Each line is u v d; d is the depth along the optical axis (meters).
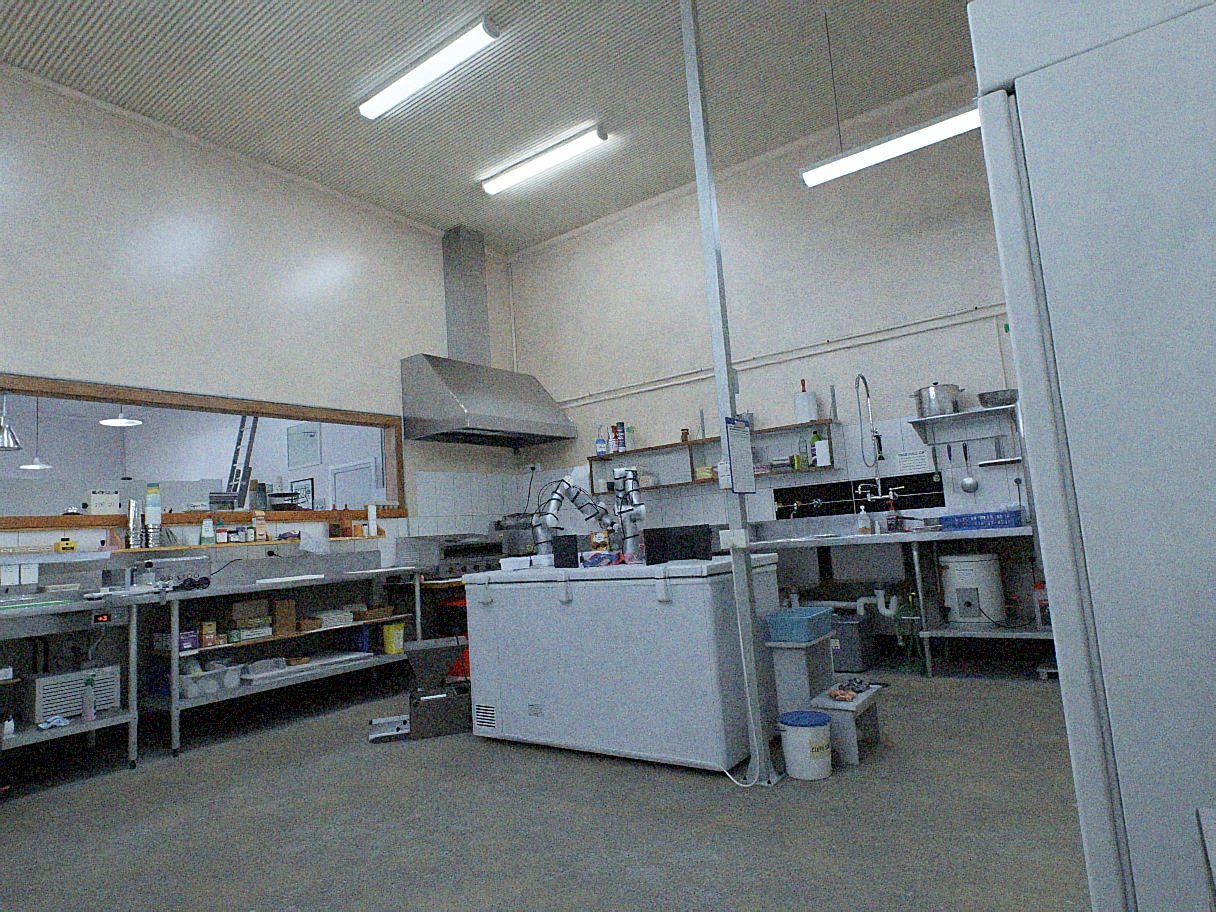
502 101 4.966
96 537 4.324
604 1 4.102
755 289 5.978
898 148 3.990
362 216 6.231
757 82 4.972
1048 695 3.827
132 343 4.627
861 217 5.480
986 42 1.317
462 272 6.762
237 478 10.524
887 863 2.123
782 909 1.915
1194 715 1.099
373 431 9.004
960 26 4.545
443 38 4.299
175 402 4.776
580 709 3.366
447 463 6.656
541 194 6.334
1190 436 1.117
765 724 2.915
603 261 6.949
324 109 4.904
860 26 4.474
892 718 3.619
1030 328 1.254
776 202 5.902
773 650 3.216
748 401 5.969
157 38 4.126
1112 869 1.151
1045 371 1.240
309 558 5.373
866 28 4.504
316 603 5.425
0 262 4.121
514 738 3.605
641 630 3.185
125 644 4.381
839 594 5.446
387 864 2.374
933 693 4.051
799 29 4.466
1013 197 1.280
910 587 5.147
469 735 3.908
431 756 3.568
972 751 3.040
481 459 7.016
